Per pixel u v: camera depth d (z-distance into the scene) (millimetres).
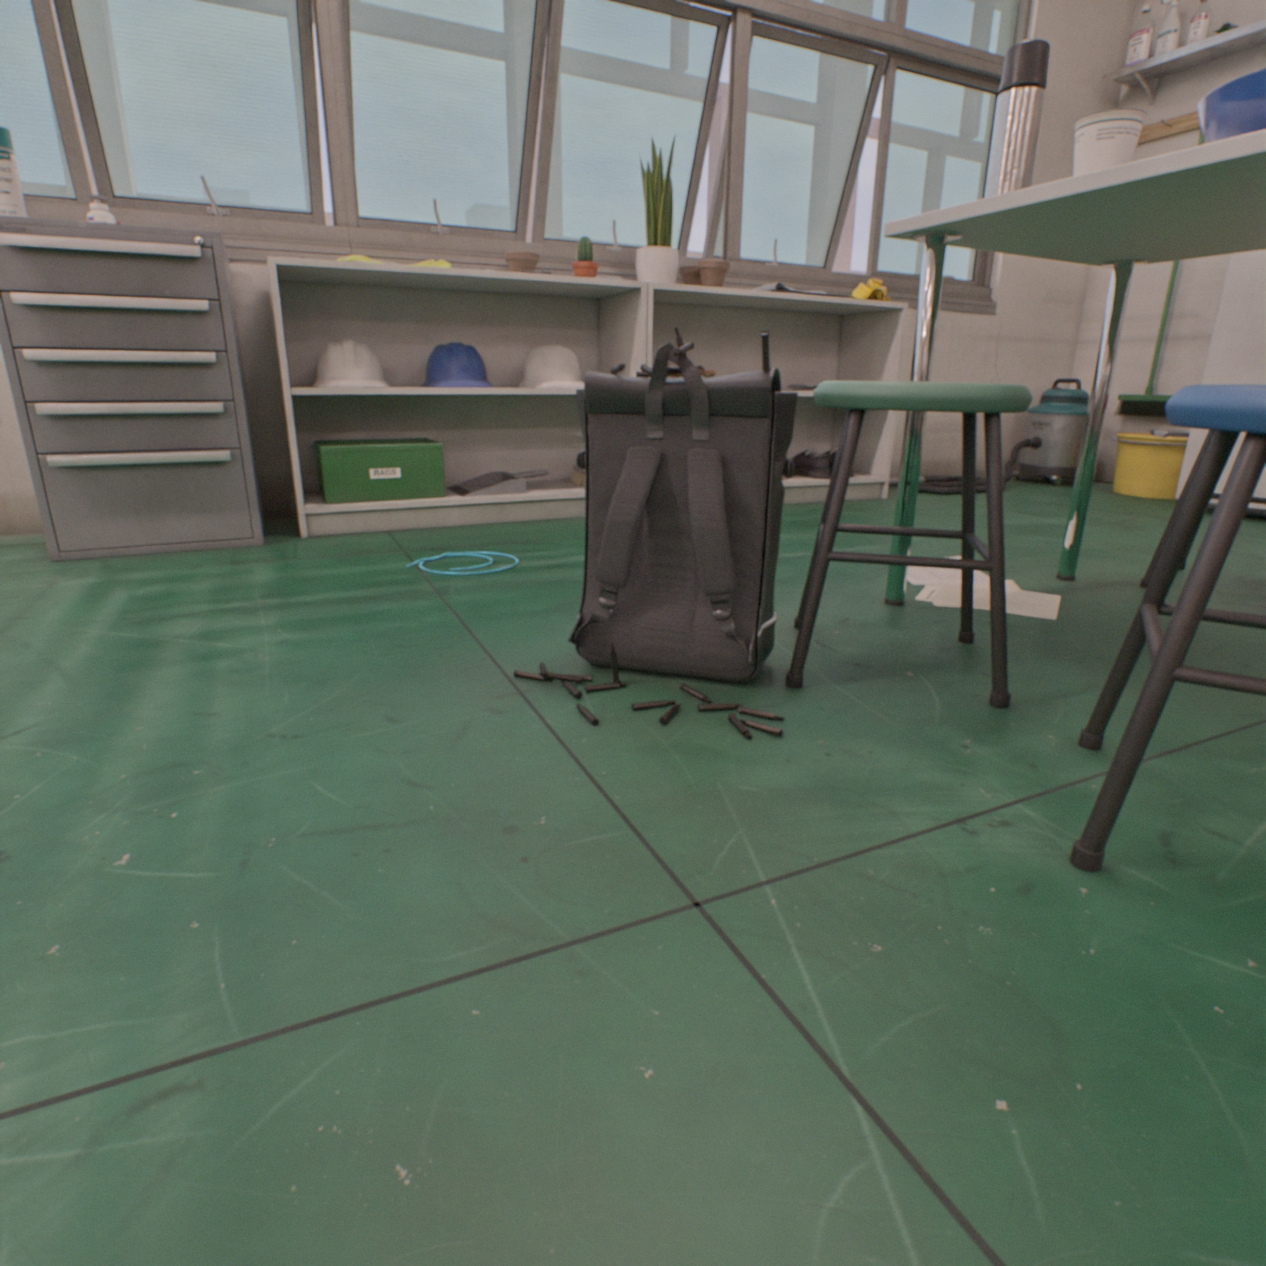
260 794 830
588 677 1156
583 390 1110
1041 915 654
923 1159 443
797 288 3105
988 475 1040
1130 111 1088
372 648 1293
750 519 1092
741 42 2764
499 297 2580
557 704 1078
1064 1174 435
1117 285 1613
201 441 1953
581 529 2367
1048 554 2112
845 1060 510
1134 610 1579
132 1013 537
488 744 956
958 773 897
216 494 2004
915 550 2133
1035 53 1226
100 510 1900
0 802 804
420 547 2086
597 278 2350
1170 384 3530
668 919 646
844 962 599
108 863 705
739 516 1096
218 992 558
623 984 574
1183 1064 507
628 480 1102
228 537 2047
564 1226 405
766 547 1100
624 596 1168
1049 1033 532
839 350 3240
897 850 746
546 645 1319
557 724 1015
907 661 1264
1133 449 3319
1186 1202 419
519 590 1665
